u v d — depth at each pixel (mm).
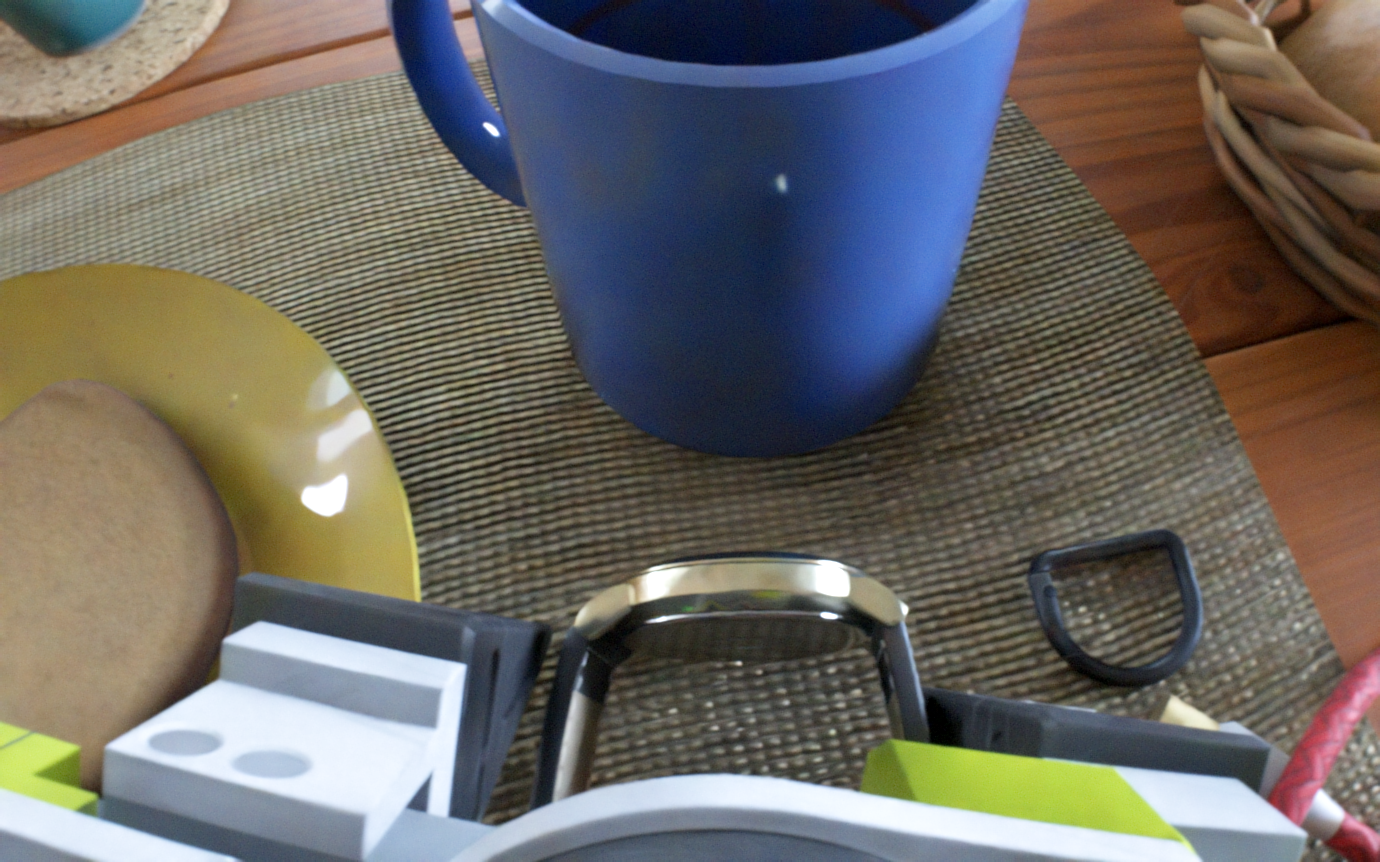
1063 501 183
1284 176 190
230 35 275
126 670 153
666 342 154
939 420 194
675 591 131
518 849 59
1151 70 254
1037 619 171
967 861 58
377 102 248
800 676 169
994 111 131
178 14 275
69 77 263
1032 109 245
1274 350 204
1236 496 182
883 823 59
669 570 132
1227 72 177
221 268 222
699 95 108
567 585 179
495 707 114
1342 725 142
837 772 159
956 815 62
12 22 249
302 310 214
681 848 56
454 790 97
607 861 56
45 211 234
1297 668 164
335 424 180
